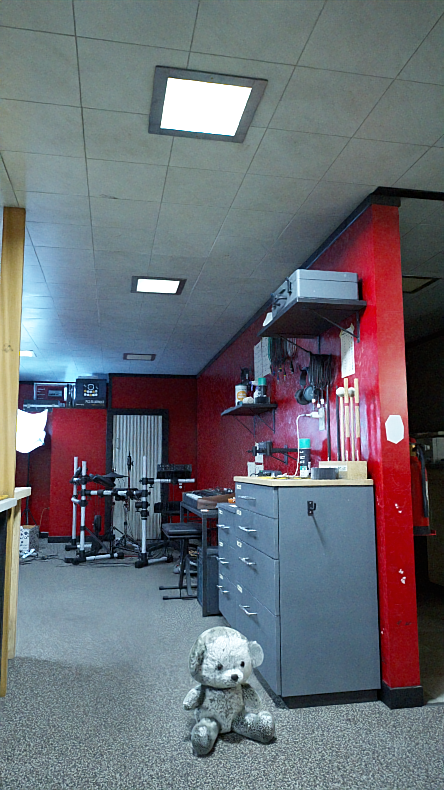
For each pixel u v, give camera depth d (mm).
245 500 2646
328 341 2810
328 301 2357
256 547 2431
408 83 1681
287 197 2398
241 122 1859
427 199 2421
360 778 1647
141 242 2879
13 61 1582
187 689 2303
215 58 1574
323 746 1835
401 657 2147
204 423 6530
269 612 2216
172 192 2350
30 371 6850
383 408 2258
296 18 1434
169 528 3907
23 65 1598
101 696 2237
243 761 1744
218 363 5735
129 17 1428
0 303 2416
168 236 2803
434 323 4574
